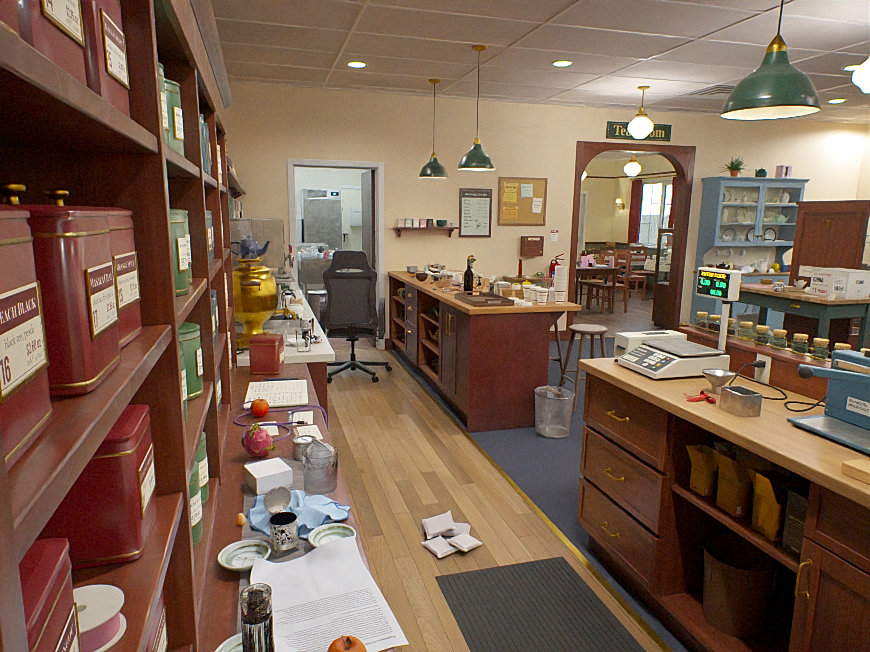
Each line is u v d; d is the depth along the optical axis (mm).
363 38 4494
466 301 4432
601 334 4908
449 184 6872
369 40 4544
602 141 7300
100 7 611
